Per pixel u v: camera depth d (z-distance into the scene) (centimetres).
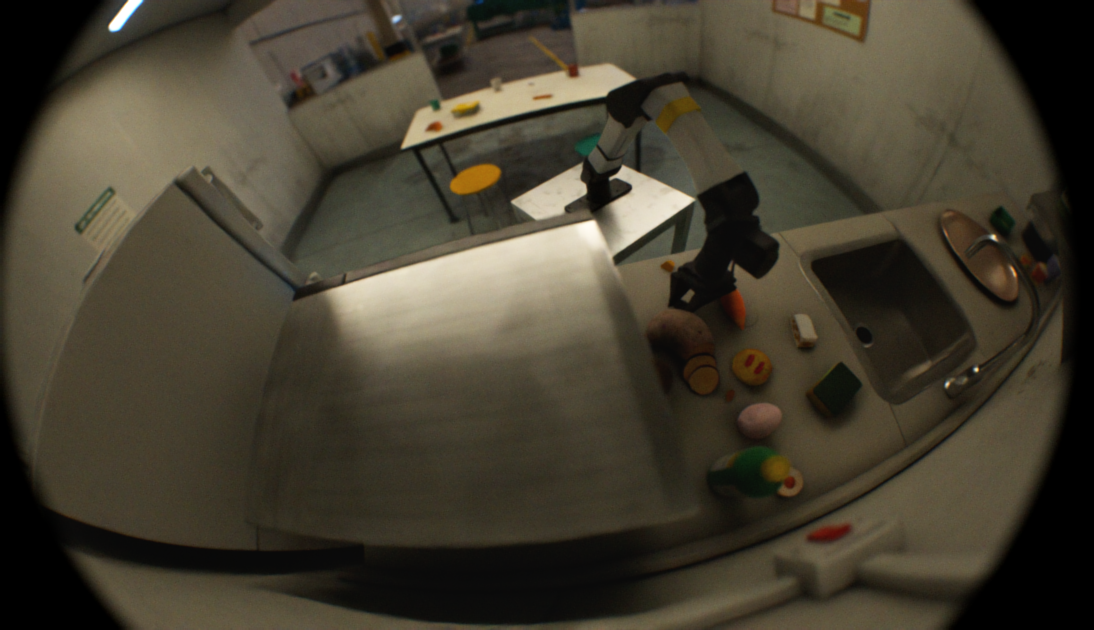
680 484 21.5
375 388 32.2
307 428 30.7
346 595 28.5
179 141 149.1
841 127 160.5
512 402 28.5
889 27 76.1
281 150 275.3
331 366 35.2
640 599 24.1
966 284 43.9
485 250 41.0
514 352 31.5
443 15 790.3
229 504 30.6
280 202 271.4
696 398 51.2
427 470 26.1
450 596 32.0
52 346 52.0
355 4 1075.1
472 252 41.4
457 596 32.1
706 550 31.6
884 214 63.1
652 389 26.5
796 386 47.5
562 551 41.4
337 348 36.7
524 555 41.9
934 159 94.6
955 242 50.8
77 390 13.8
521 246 40.1
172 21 96.8
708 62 284.9
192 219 36.2
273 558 41.9
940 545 7.3
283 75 652.1
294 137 297.0
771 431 41.3
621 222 78.4
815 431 42.2
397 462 26.9
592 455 24.4
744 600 14.7
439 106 210.4
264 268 52.0
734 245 47.5
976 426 20.1
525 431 26.7
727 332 56.8
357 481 26.3
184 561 21.6
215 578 20.6
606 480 23.0
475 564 42.0
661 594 24.1
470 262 40.3
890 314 63.5
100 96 64.5
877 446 36.5
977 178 68.1
